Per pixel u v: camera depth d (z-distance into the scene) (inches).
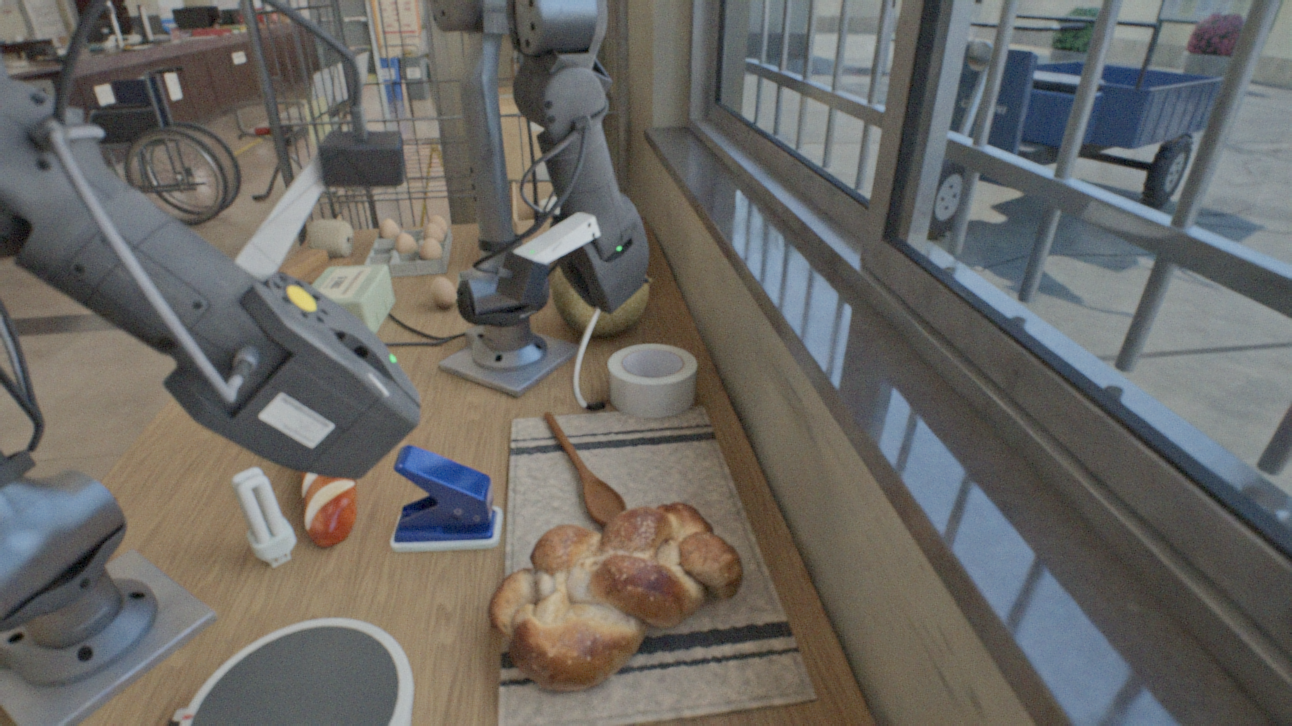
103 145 149.21
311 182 14.24
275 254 14.85
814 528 25.26
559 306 38.55
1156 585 13.46
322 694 18.44
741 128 46.72
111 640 20.35
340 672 19.06
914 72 22.29
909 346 23.03
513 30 22.99
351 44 226.57
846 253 28.39
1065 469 15.96
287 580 24.01
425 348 39.33
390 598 23.38
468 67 30.12
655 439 31.34
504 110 60.88
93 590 20.03
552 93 23.01
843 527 22.51
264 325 13.85
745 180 41.30
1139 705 11.40
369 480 28.95
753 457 30.41
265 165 213.13
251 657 19.42
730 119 49.34
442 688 20.36
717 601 23.15
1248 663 11.50
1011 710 13.93
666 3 52.40
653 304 44.56
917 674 17.96
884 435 18.53
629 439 31.34
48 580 18.74
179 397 14.26
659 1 52.27
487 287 34.01
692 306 45.60
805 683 20.36
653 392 32.04
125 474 29.13
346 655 19.56
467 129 31.33
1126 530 14.19
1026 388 17.78
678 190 47.69
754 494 28.22
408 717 18.18
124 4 444.94
